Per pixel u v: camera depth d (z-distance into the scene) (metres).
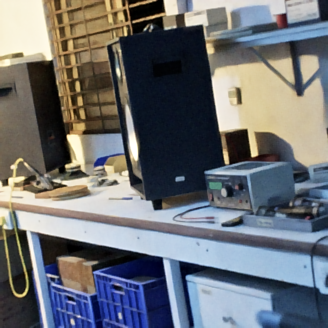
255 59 3.681
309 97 3.445
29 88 4.560
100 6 4.814
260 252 2.514
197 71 3.127
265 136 3.728
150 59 3.090
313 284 2.288
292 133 3.575
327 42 3.299
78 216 3.472
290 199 2.910
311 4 3.022
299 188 3.155
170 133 3.128
